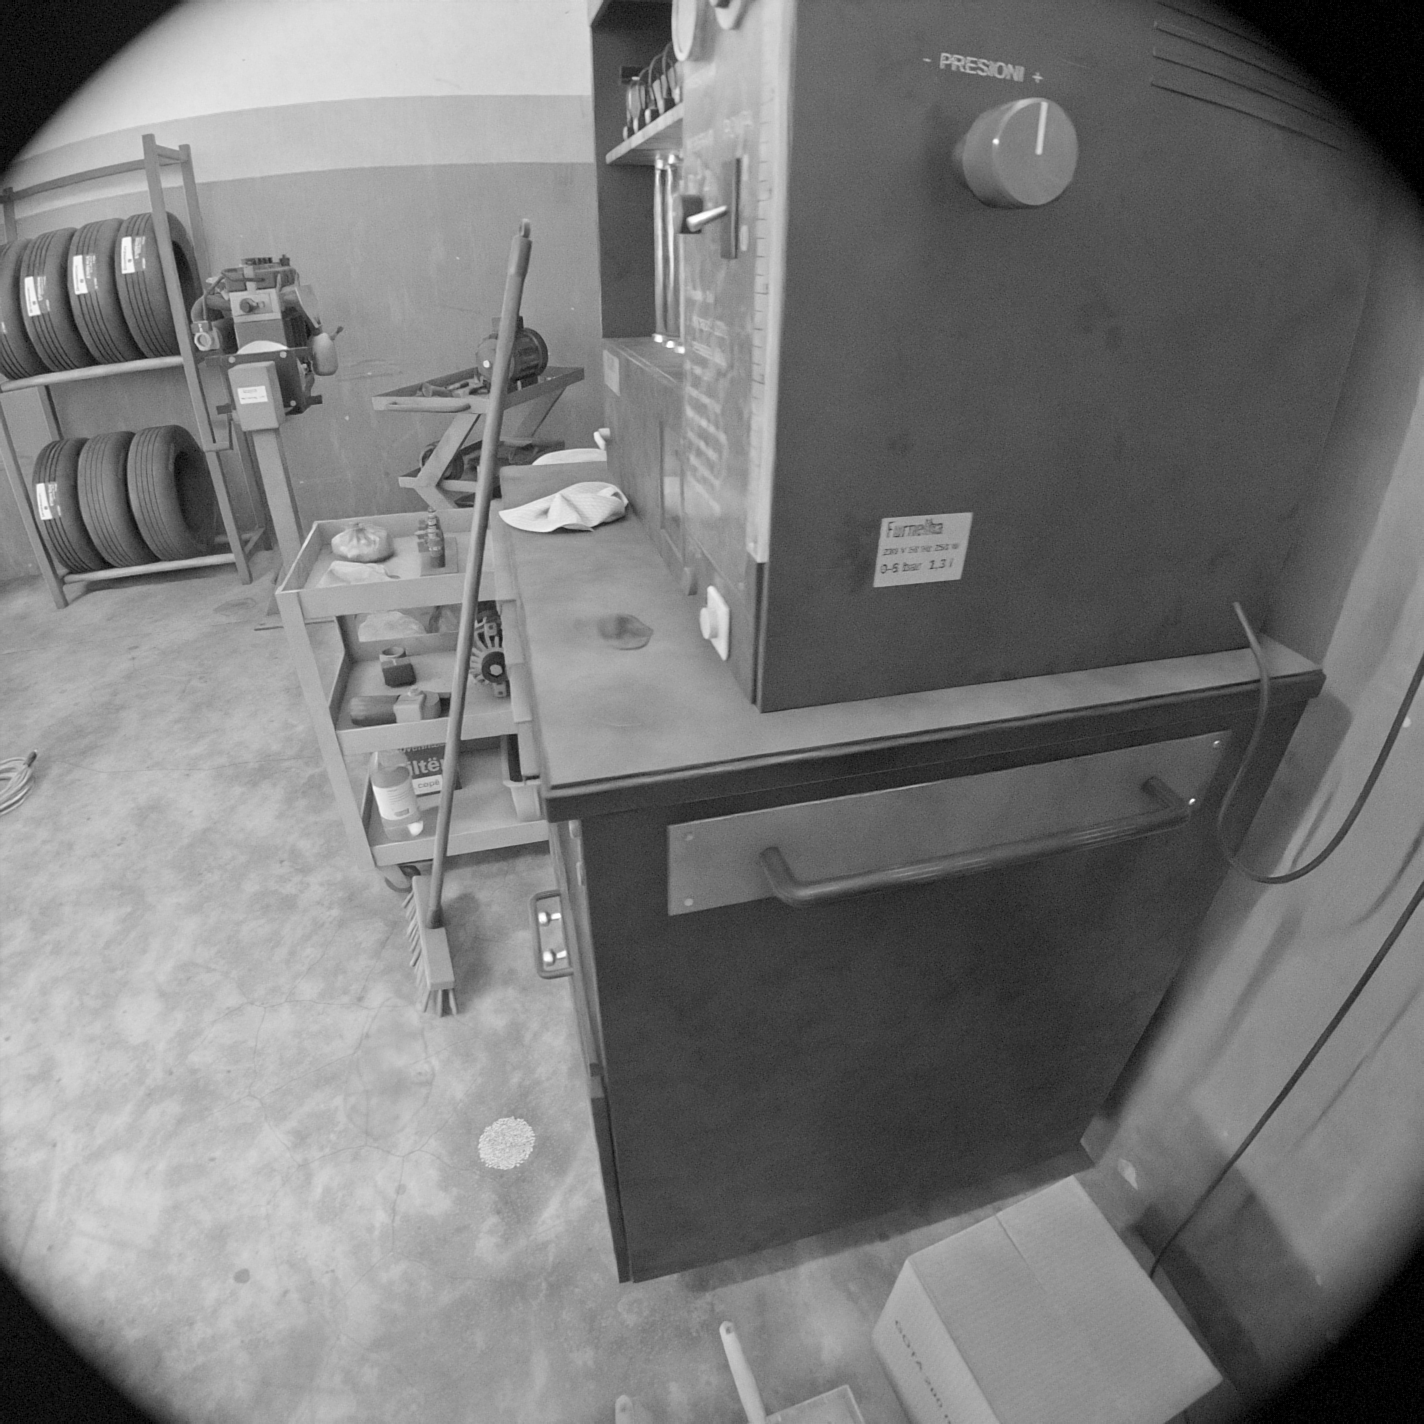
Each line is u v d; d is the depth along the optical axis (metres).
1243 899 0.861
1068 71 0.394
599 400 3.704
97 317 2.503
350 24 2.637
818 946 0.665
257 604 3.028
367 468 3.587
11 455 2.669
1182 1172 0.984
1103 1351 0.708
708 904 0.597
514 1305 1.006
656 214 1.002
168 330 2.626
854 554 0.528
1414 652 0.633
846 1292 1.027
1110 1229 0.820
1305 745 0.762
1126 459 0.544
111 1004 1.399
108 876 1.701
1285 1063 0.813
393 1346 0.948
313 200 2.953
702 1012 0.672
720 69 0.453
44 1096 1.214
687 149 0.548
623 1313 1.002
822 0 0.351
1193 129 0.425
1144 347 0.499
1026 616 0.596
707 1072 0.723
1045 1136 1.035
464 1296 1.012
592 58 0.883
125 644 2.733
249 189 2.862
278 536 2.737
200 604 3.036
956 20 0.368
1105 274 0.466
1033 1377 0.693
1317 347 0.533
